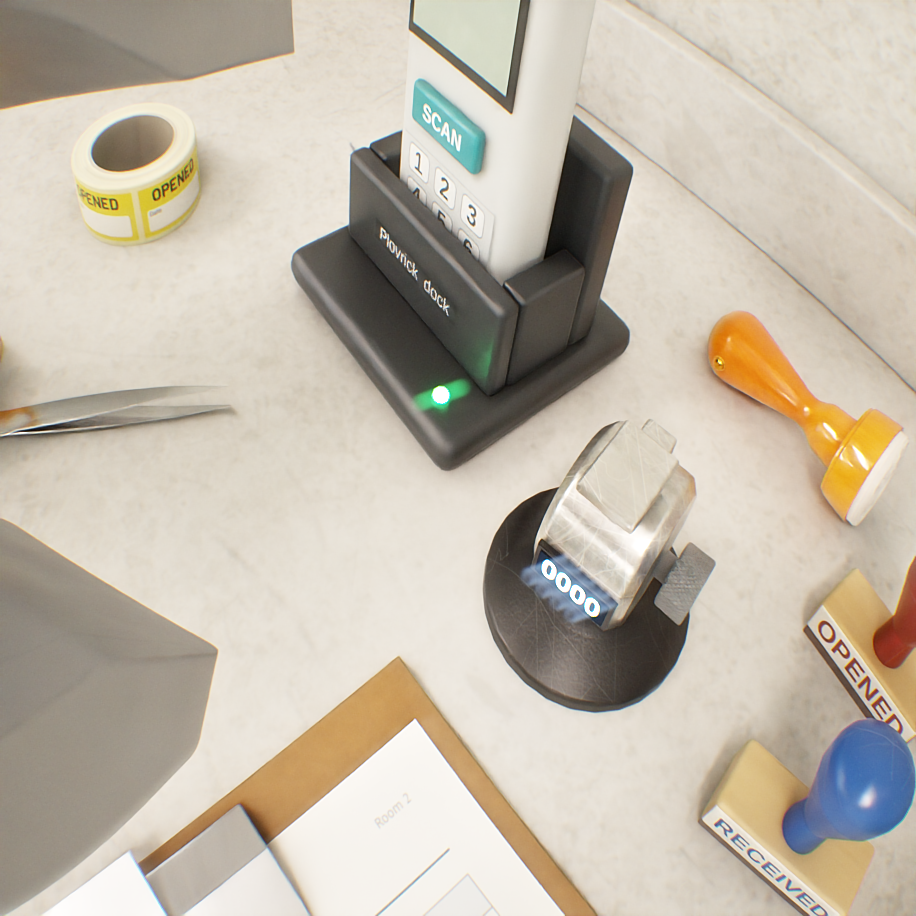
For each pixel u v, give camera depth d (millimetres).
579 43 214
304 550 255
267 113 385
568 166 256
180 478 262
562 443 294
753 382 302
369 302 297
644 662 241
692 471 295
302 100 395
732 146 363
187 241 326
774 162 349
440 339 287
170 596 238
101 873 174
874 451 265
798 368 336
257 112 385
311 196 352
